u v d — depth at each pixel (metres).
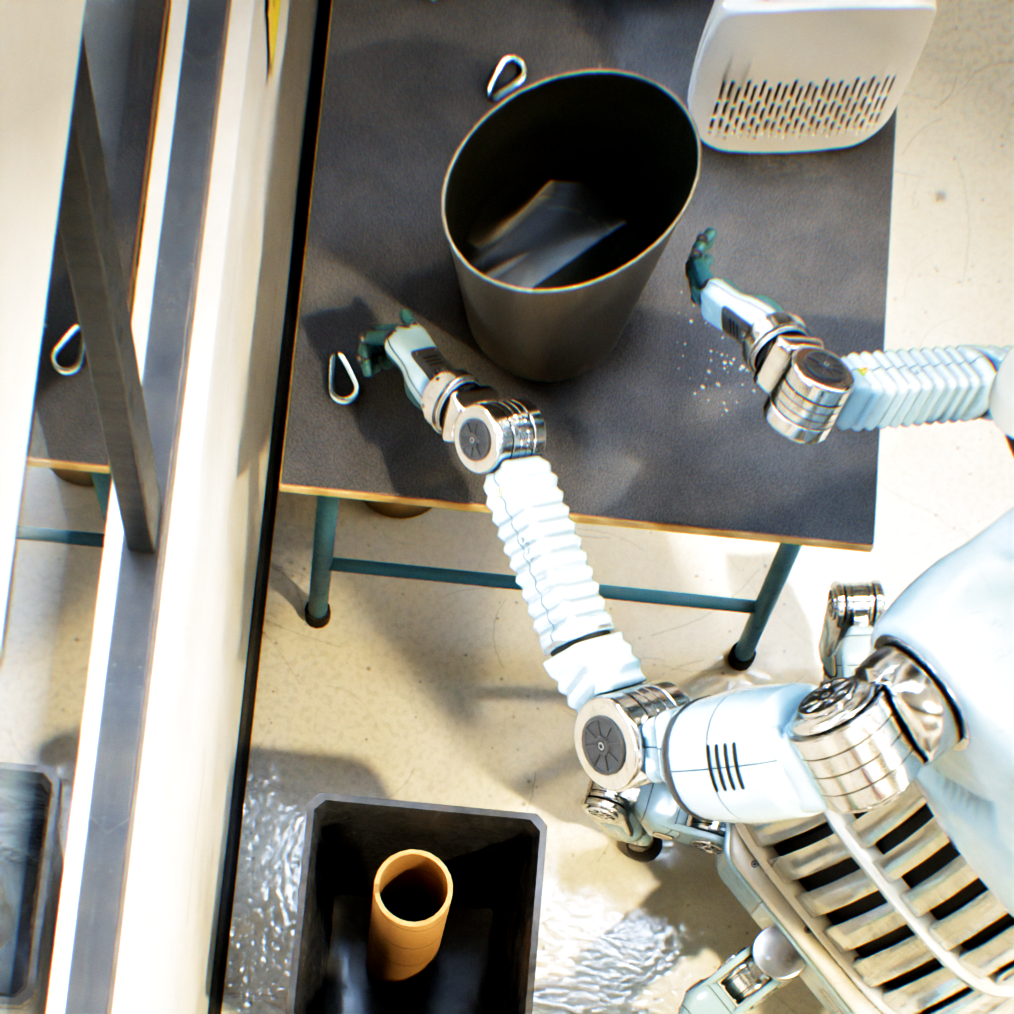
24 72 1.158
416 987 3.350
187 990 2.845
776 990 3.208
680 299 2.824
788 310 2.830
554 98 2.574
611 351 2.799
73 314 1.788
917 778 2.463
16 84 1.140
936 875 2.681
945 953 2.817
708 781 2.392
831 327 2.830
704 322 2.820
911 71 2.748
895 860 2.760
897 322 3.664
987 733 2.281
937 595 2.291
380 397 2.773
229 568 2.864
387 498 2.759
